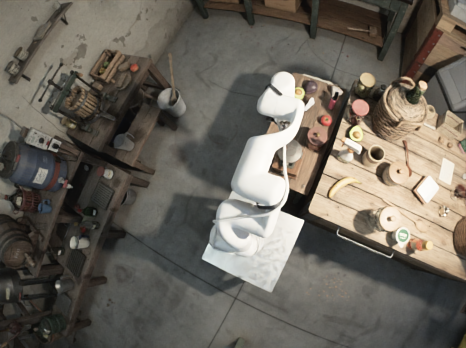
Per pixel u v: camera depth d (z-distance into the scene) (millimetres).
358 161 1034
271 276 1123
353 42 2082
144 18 2111
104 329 2015
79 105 1523
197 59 2463
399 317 1452
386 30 1842
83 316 2103
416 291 1465
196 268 1956
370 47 2026
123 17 1882
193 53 2500
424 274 1479
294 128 623
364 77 984
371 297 1563
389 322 1466
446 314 1316
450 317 1293
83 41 1649
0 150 1347
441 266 815
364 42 2053
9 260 1272
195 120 2280
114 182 1876
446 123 945
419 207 911
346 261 1686
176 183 2176
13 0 924
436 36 1132
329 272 1700
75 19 1469
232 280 1865
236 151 2109
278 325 1690
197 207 2077
